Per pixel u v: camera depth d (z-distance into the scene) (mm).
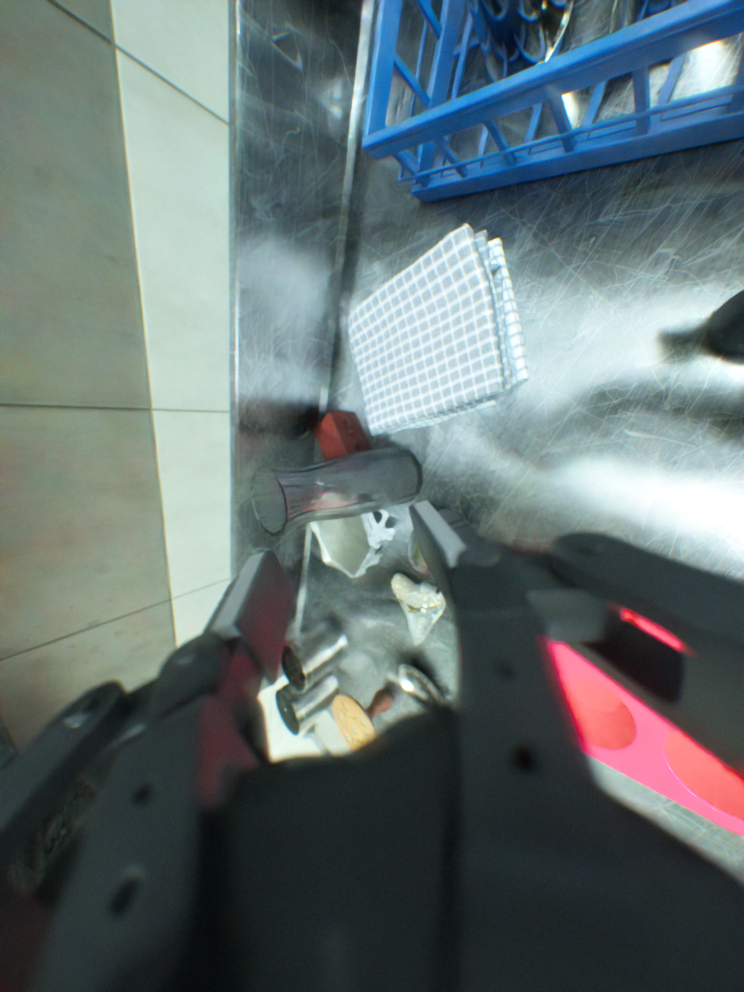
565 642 63
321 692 616
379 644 528
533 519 321
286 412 474
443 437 376
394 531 458
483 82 284
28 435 305
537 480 312
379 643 528
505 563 62
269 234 364
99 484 362
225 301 380
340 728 507
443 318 287
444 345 289
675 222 220
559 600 59
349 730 489
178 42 276
